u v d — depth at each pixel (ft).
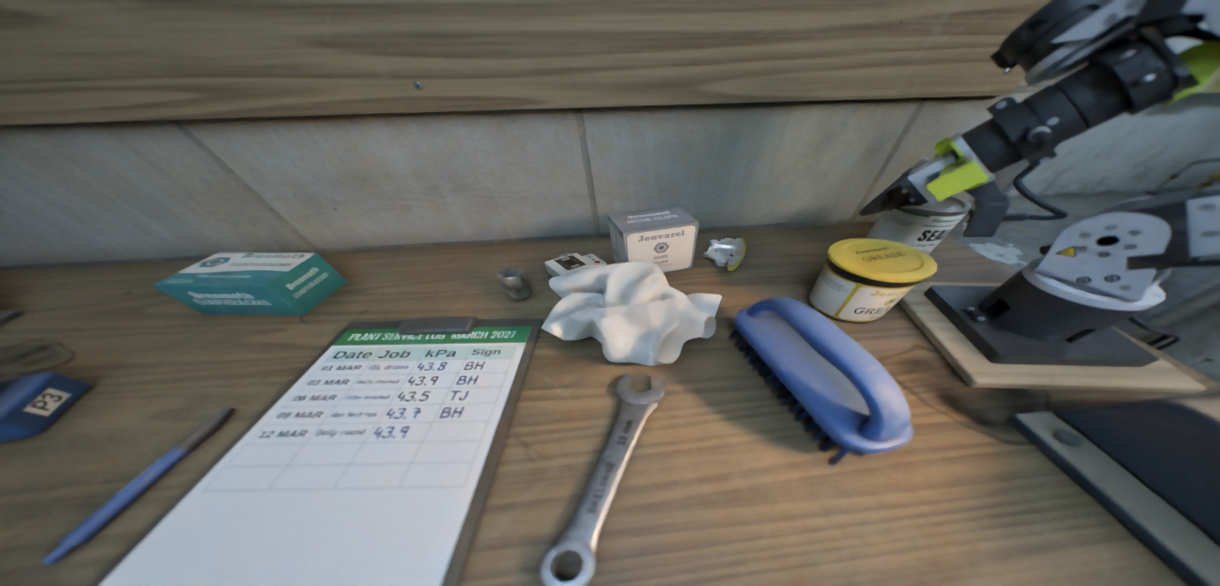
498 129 1.400
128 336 1.301
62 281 1.606
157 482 0.869
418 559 0.721
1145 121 7.700
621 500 0.823
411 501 0.811
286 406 1.025
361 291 1.514
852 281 1.152
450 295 1.483
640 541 0.756
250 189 1.498
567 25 1.119
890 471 0.869
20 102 1.140
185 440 0.923
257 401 1.060
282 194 1.531
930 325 1.244
